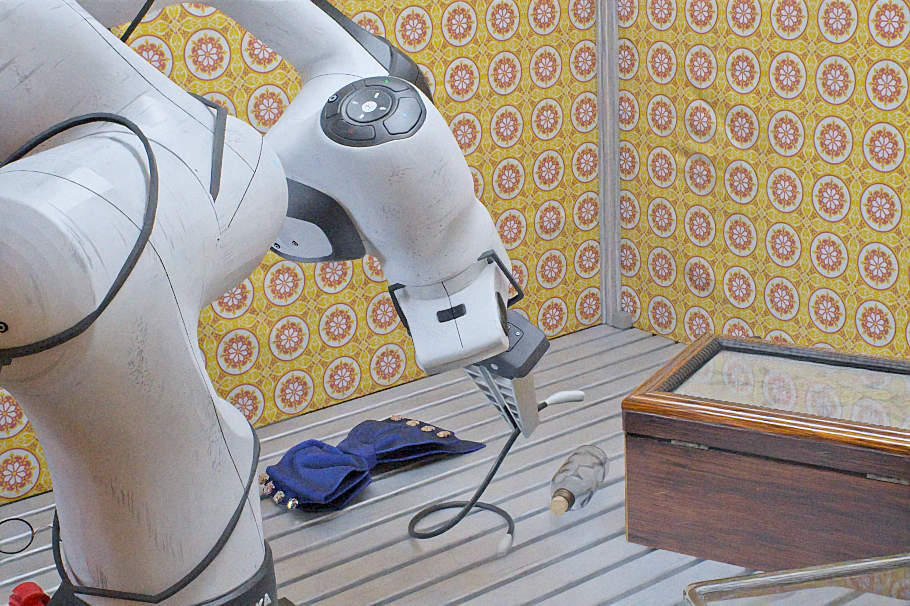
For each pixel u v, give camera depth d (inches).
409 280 36.97
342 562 45.15
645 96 62.71
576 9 62.37
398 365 60.50
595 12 63.11
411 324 37.15
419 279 36.82
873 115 52.71
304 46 38.79
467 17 58.72
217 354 54.74
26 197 23.24
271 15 38.03
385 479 50.99
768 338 59.75
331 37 38.52
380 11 55.96
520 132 61.91
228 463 27.89
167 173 26.02
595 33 63.39
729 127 58.91
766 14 55.91
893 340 54.28
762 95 57.02
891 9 51.02
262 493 50.32
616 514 47.23
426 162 34.51
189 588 27.87
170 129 27.41
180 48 50.95
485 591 42.90
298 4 37.90
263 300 55.51
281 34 38.62
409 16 56.88
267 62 53.30
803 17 54.41
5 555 46.50
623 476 50.39
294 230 36.82
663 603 41.29
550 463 51.66
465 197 35.91
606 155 64.63
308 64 39.40
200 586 27.99
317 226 36.21
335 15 38.66
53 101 27.38
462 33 58.74
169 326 25.26
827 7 53.36
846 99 53.58
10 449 50.25
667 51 60.94
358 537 46.51
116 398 25.22
